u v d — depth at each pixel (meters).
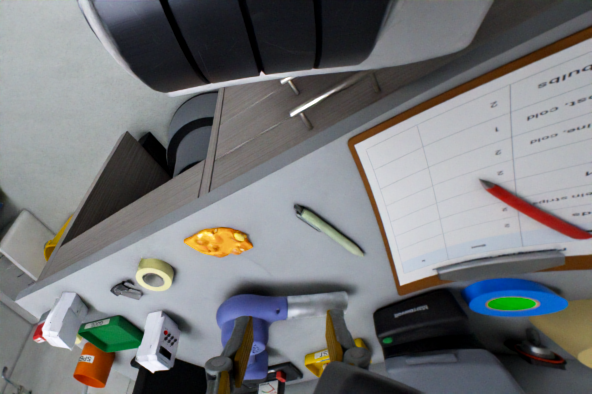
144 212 0.619
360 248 0.402
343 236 0.391
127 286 0.562
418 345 0.415
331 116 0.394
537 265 0.335
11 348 2.025
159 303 0.588
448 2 0.224
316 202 0.376
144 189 1.230
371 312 0.483
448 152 0.280
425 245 0.363
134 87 1.278
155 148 1.372
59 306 0.617
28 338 2.135
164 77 0.127
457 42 0.238
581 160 0.265
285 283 0.481
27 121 1.496
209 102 1.156
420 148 0.286
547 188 0.284
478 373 0.364
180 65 0.119
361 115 0.308
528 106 0.243
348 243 0.390
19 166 1.698
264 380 0.582
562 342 0.382
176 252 0.490
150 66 0.119
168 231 0.466
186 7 0.094
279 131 0.469
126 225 0.637
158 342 0.548
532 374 0.451
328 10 0.084
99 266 0.556
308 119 0.405
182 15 0.096
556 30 0.217
